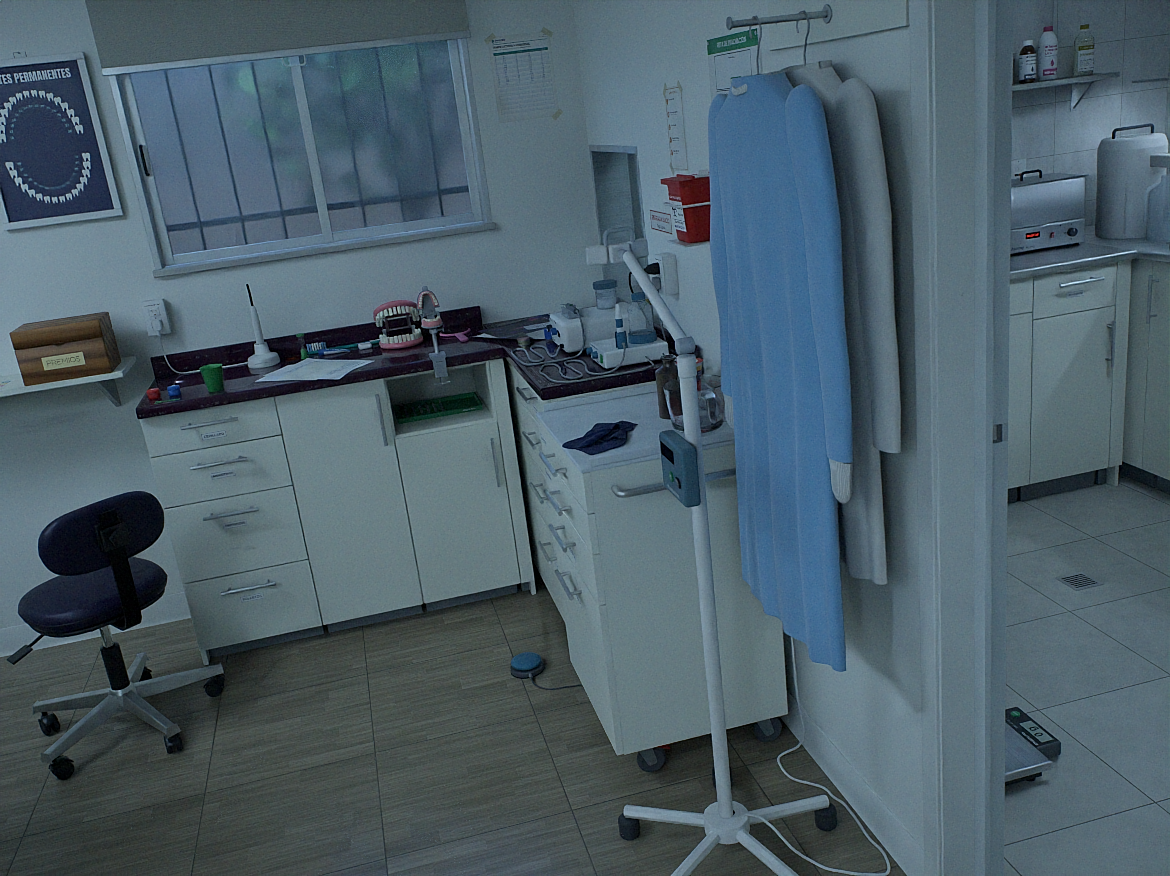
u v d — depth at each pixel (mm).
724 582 2490
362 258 3638
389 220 3705
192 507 3295
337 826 2582
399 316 3649
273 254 3545
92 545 2770
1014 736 2518
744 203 1947
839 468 1802
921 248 1710
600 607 2430
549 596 3655
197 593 3375
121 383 3561
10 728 3223
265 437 3300
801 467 1912
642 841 2402
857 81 1690
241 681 3334
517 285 3794
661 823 2453
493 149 3642
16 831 2718
